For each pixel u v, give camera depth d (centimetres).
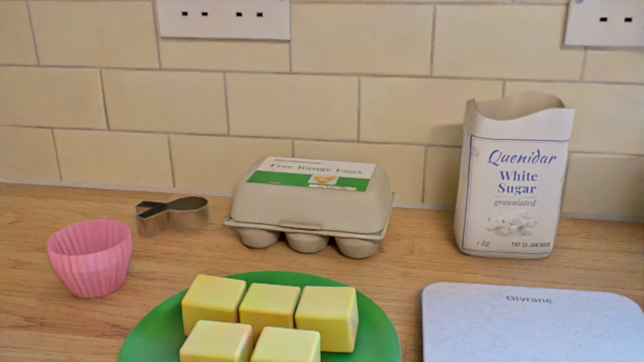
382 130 65.1
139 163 71.7
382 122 64.7
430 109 63.3
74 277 49.4
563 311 45.9
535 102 56.9
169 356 42.8
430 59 61.3
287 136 67.2
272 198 55.7
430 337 43.1
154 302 50.6
